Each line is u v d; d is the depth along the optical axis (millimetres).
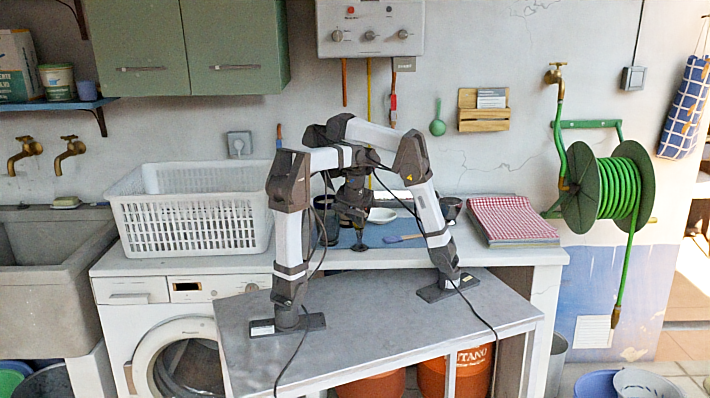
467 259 1539
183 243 1591
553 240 1584
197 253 1607
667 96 1925
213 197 1531
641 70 1851
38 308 1571
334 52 1646
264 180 2034
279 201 1241
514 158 2008
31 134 1960
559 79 1803
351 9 1593
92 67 1871
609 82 1904
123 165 2007
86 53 1853
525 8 1808
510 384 1875
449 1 1798
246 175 1855
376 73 1886
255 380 1147
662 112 1947
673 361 2366
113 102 1918
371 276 1575
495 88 1902
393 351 1232
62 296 1555
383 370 1221
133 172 1734
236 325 1347
